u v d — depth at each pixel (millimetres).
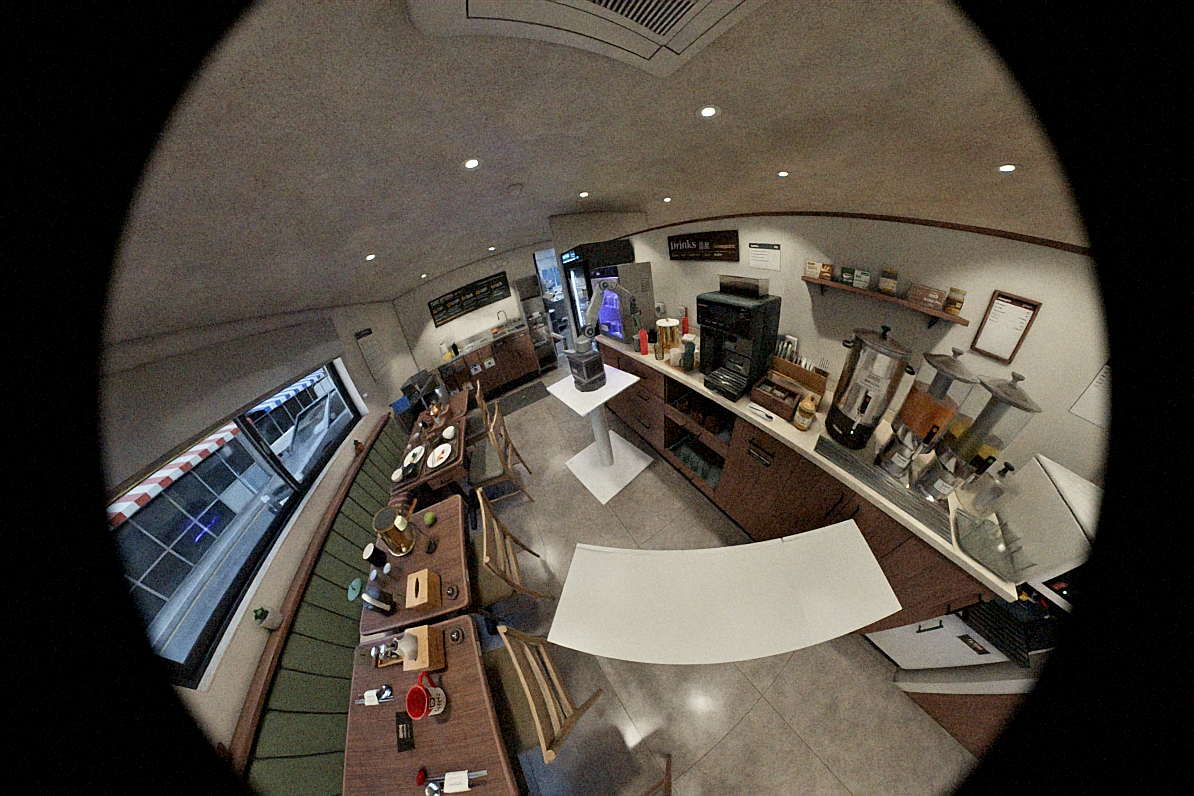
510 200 1149
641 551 624
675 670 590
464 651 352
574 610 469
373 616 347
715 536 1193
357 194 315
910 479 281
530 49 156
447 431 1407
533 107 365
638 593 497
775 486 800
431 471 1089
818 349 818
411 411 2217
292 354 522
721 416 1362
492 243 2210
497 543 970
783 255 799
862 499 389
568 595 514
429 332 2874
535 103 349
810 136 344
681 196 1654
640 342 1488
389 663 226
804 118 269
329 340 901
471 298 3065
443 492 1852
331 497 666
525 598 1031
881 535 303
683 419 1351
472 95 235
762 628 299
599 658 707
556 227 1952
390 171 336
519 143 550
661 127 559
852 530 379
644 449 2017
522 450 2279
